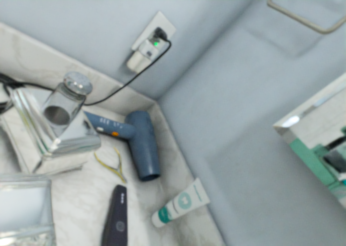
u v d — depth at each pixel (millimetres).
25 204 178
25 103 264
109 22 399
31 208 179
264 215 350
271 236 334
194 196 367
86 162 348
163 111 613
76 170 354
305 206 314
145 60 471
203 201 356
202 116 505
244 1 483
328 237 285
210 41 540
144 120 513
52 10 345
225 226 391
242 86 451
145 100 593
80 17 371
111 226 307
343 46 337
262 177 370
